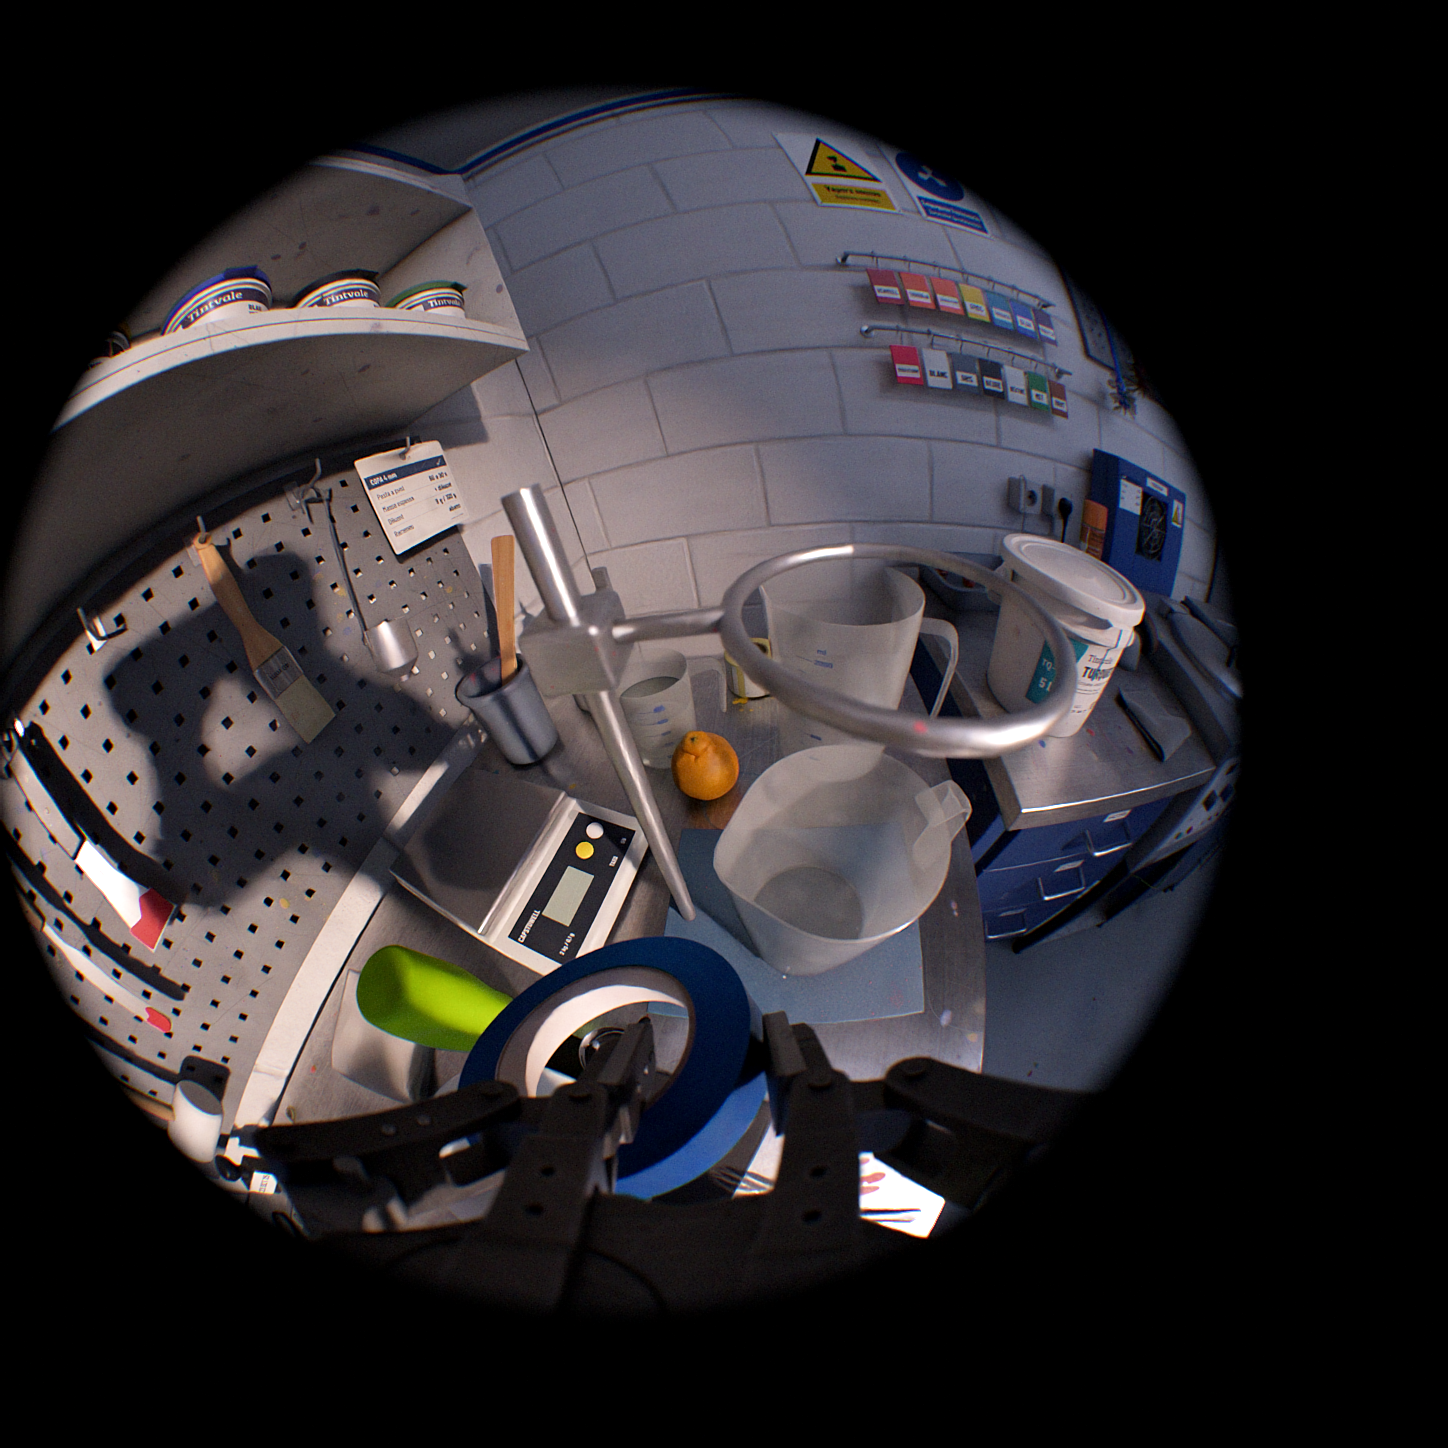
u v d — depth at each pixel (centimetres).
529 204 26.0
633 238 33.1
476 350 24.4
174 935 11.7
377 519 36.9
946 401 37.2
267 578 25.0
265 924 21.9
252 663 21.5
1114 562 24.6
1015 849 28.8
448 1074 19.2
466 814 36.3
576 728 52.9
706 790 34.0
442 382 29.3
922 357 33.3
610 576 94.9
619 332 51.4
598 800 41.4
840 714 5.9
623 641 11.0
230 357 5.7
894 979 17.2
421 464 37.2
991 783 27.9
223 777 22.2
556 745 51.2
